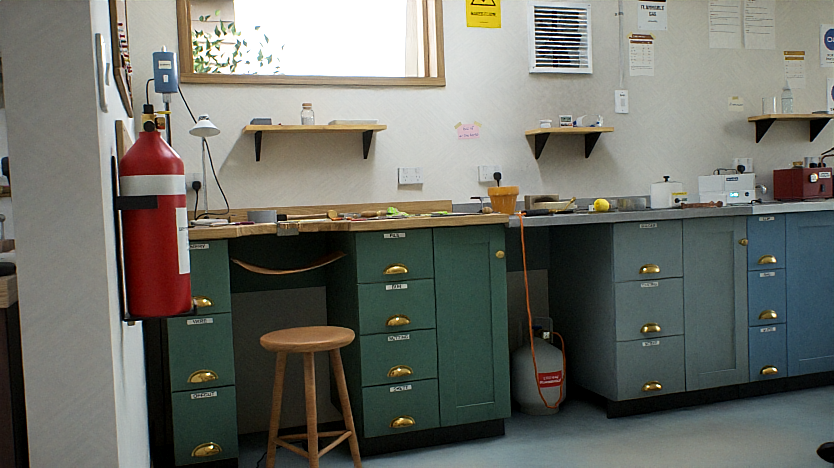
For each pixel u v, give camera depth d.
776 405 3.373
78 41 1.098
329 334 2.526
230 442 2.668
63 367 1.109
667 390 3.275
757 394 3.526
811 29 4.197
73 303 1.110
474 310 2.968
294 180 3.286
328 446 2.489
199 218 3.146
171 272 1.393
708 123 3.996
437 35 3.464
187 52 3.108
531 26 3.599
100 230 1.118
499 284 2.990
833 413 3.229
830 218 3.539
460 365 2.957
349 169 3.365
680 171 3.950
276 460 2.906
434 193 3.503
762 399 3.473
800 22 4.170
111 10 1.626
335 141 3.339
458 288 2.941
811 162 4.203
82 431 1.121
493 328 2.989
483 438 3.069
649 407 3.331
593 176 3.779
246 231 2.718
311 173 3.309
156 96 3.087
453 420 2.948
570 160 3.732
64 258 1.103
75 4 1.095
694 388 3.322
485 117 3.572
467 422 2.968
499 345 3.001
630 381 3.211
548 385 3.314
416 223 2.827
